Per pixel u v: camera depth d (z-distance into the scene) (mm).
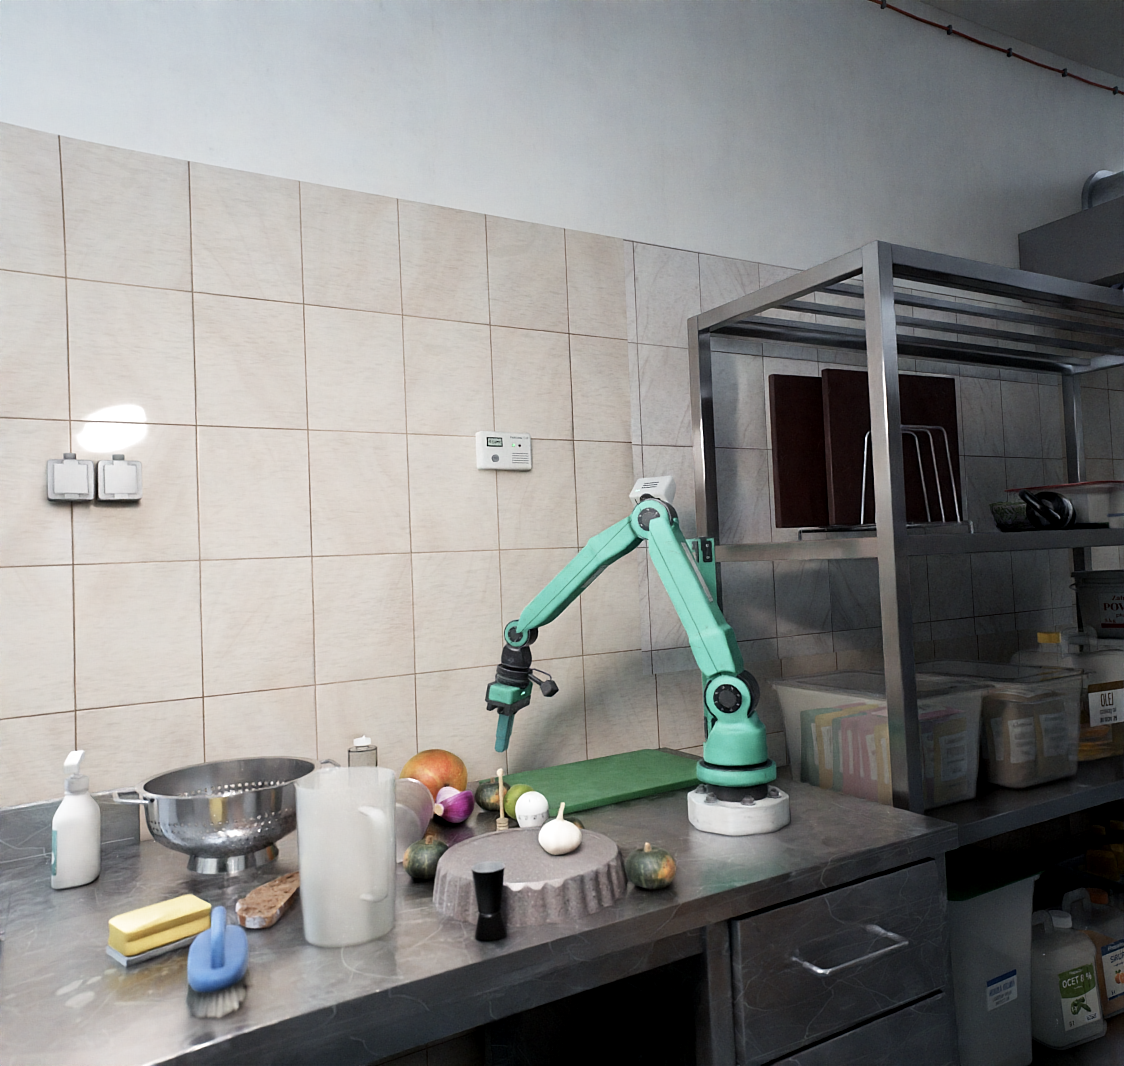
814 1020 1347
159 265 1776
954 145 3083
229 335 1835
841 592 2684
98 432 1704
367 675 1939
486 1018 1112
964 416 3023
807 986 1344
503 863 1277
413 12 2088
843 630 2680
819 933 1363
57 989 1078
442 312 2077
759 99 2632
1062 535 1978
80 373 1695
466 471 2084
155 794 1524
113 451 1715
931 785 1924
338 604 1916
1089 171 3493
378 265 2005
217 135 1850
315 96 1959
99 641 1685
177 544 1763
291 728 1852
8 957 1183
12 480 1631
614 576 2277
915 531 2866
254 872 1438
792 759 2546
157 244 1776
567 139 2284
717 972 1283
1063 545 1978
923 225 2977
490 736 2077
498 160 2180
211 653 1783
